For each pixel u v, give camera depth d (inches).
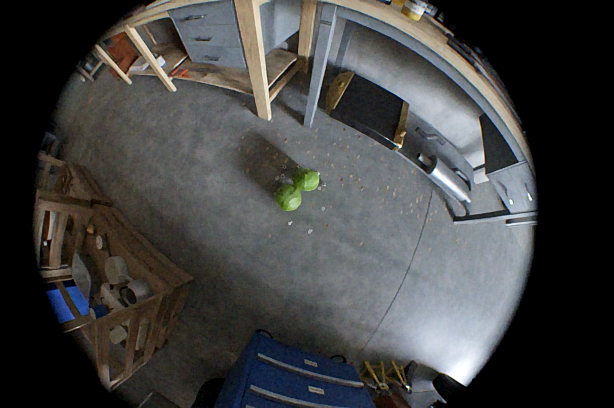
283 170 41.56
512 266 35.55
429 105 33.19
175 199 40.70
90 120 47.50
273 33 24.50
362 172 41.53
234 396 13.03
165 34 40.73
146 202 40.64
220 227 39.69
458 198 31.29
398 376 27.63
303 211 40.17
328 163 41.82
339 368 26.36
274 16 20.45
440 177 30.68
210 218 39.99
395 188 40.97
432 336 34.16
